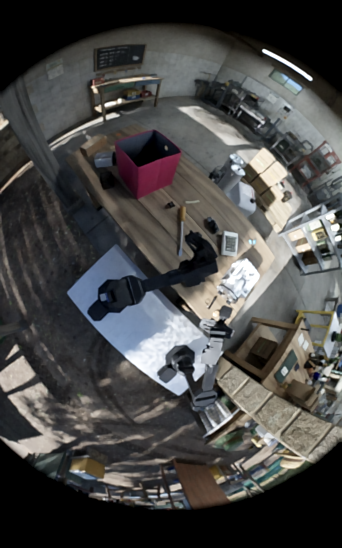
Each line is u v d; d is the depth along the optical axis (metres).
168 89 2.071
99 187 0.814
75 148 1.643
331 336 1.082
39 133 0.447
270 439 0.351
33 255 1.339
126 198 0.836
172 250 0.840
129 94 1.581
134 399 1.313
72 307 1.371
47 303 1.306
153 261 0.811
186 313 1.601
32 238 1.358
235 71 1.325
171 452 1.151
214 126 2.331
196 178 0.957
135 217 0.829
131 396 1.315
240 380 0.833
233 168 1.167
